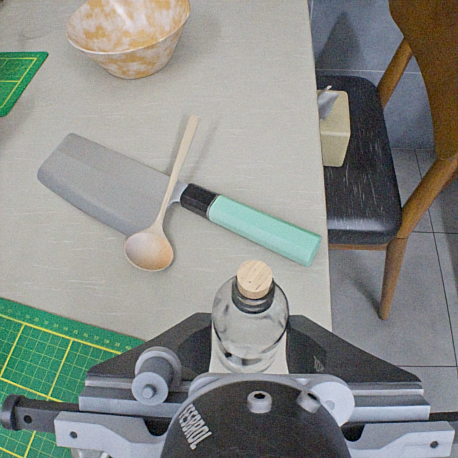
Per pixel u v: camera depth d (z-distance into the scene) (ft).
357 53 3.466
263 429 0.291
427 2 2.060
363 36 3.313
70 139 1.482
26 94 1.667
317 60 3.578
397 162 4.345
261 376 0.377
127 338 1.078
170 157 1.407
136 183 1.324
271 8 1.852
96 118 1.543
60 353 1.068
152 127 1.490
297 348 0.641
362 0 3.033
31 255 1.246
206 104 1.531
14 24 2.002
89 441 0.417
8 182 1.413
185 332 0.625
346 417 0.386
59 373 1.040
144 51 1.441
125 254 1.148
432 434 0.396
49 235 1.279
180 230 1.250
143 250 1.201
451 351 3.270
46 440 0.952
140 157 1.418
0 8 2.127
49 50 1.826
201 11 1.881
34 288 1.185
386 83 2.788
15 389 1.023
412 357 3.281
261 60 1.646
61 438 0.419
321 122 2.301
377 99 2.817
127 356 0.531
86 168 1.393
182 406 0.385
